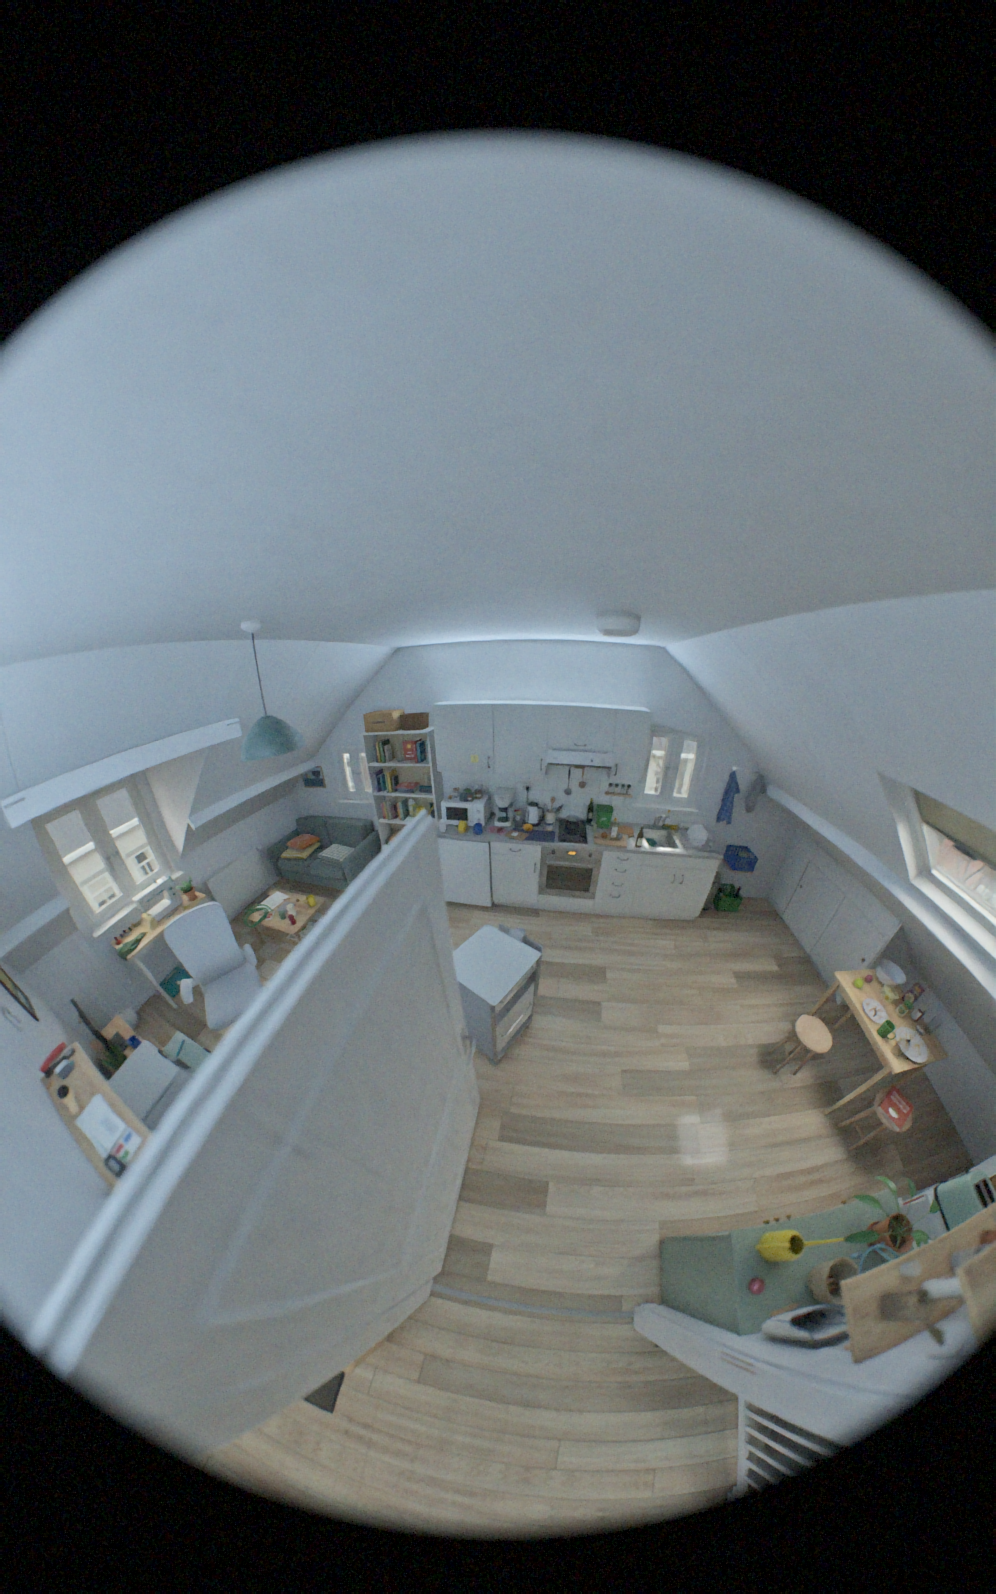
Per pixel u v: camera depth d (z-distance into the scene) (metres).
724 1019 2.094
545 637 2.479
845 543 0.302
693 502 0.357
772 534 0.377
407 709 3.175
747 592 0.727
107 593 0.343
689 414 0.176
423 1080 0.747
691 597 0.915
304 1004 0.336
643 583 0.856
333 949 0.401
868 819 1.270
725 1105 1.509
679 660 2.370
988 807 0.412
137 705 0.949
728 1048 1.871
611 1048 2.019
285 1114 0.273
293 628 1.288
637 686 2.673
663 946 2.880
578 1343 0.515
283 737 1.184
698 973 2.544
